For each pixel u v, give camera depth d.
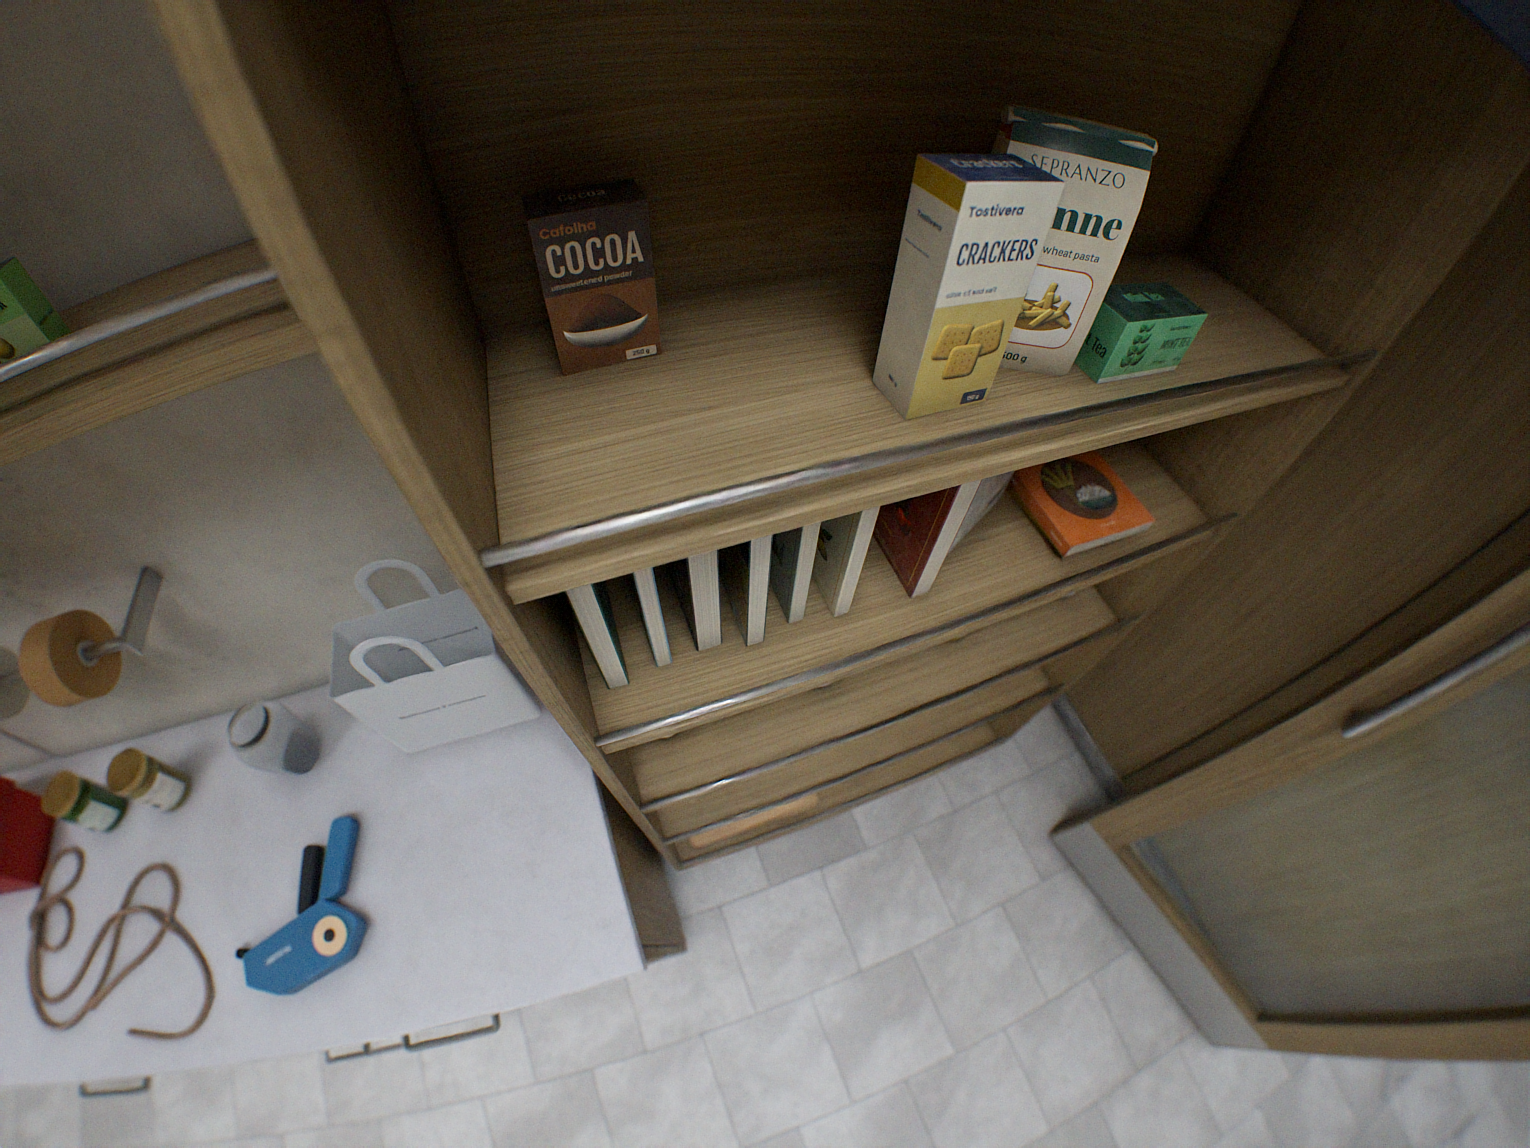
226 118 0.120
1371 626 0.826
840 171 0.511
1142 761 1.481
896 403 0.460
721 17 0.374
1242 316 0.627
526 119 0.389
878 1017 1.308
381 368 0.210
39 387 0.266
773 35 0.395
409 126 0.328
